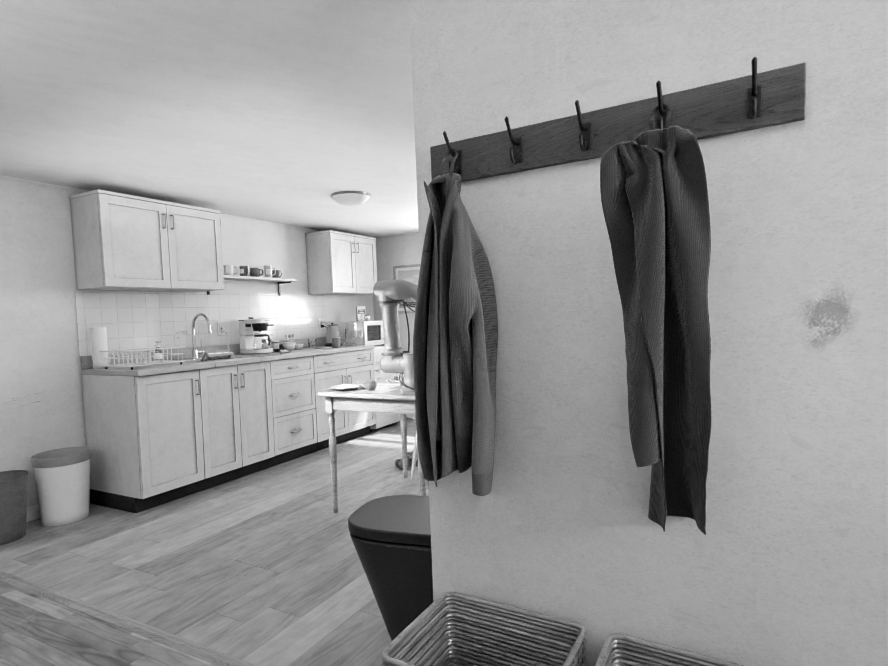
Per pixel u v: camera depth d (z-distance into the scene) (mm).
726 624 1174
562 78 1278
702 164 1056
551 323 1322
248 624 2206
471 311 1257
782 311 1092
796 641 1114
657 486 1165
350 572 2607
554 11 1279
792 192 1074
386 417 5858
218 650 2044
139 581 2624
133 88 2244
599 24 1232
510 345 1377
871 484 1041
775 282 1095
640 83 1197
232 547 2959
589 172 1259
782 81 1059
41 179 3555
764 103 1074
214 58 2010
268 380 4428
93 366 3782
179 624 2233
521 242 1348
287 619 2228
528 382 1359
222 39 1880
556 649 1321
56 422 3673
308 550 2875
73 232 3761
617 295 1243
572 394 1306
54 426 3662
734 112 1099
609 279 1250
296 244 5576
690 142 1058
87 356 3809
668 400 1188
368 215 5136
